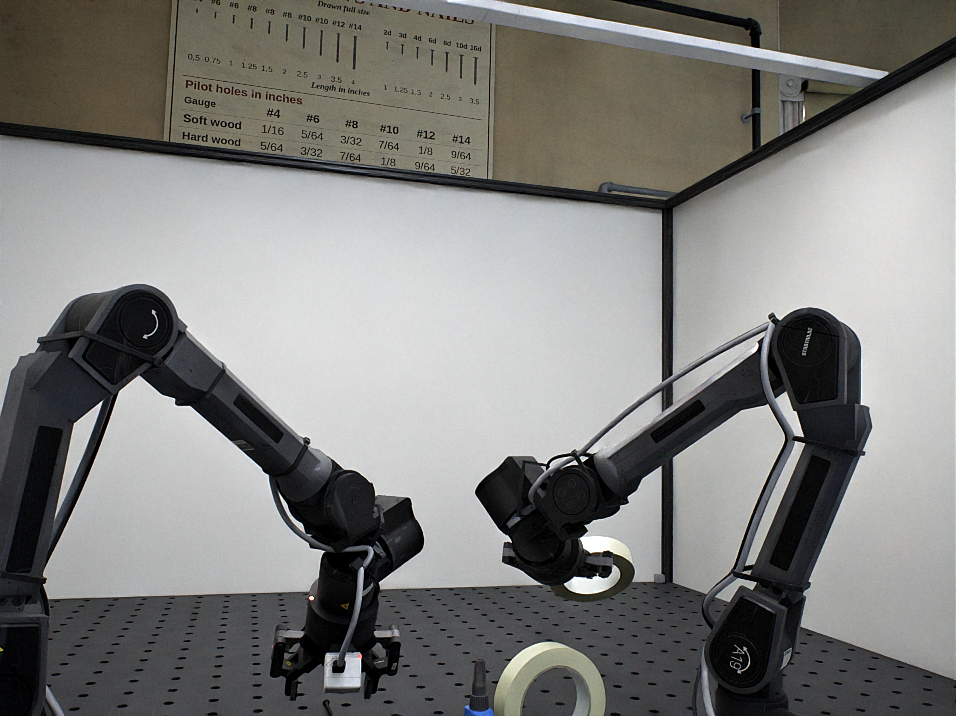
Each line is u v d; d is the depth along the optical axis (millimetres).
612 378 1907
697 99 2660
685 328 1885
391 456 1744
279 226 1719
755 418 1608
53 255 1590
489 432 1810
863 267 1342
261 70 2220
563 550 859
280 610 1489
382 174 1772
